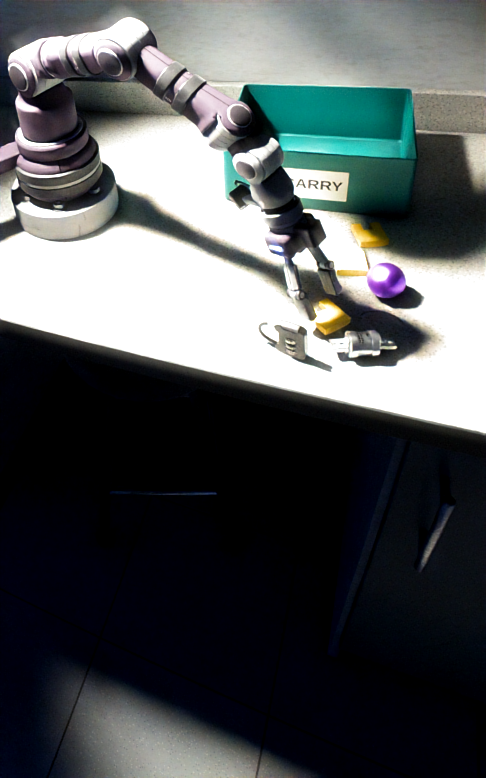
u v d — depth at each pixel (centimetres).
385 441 73.5
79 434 155.5
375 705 95.2
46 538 134.5
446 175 83.5
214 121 62.2
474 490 60.3
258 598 114.1
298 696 99.2
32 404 162.5
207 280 78.0
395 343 63.4
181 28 106.3
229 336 69.8
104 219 91.8
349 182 79.2
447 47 86.7
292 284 65.2
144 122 115.4
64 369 174.4
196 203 91.7
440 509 58.7
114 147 110.3
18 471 150.4
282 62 100.8
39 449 154.4
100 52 67.3
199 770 93.9
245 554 121.7
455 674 83.6
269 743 94.7
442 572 70.8
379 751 90.0
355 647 93.0
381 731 92.0
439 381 58.4
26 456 153.5
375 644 89.4
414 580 74.6
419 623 80.0
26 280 86.0
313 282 73.5
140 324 74.5
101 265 85.1
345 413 59.9
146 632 113.9
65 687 108.9
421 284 69.0
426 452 60.6
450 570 69.9
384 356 62.5
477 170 82.8
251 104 100.7
